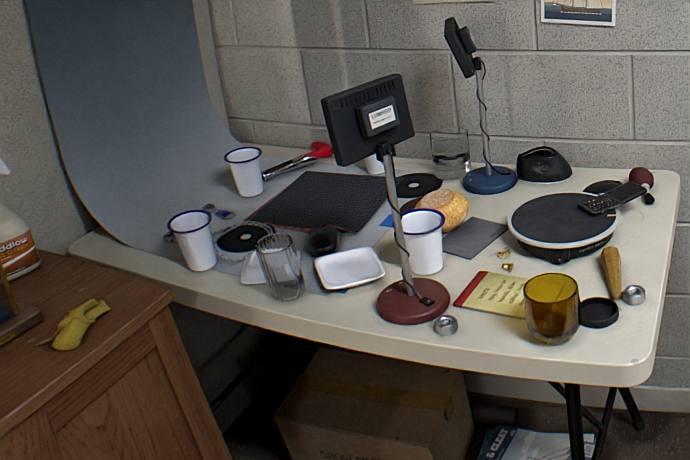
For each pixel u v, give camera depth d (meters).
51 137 1.066
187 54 1.477
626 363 0.842
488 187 1.364
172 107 1.411
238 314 0.953
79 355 0.704
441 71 1.512
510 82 1.489
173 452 0.840
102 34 1.198
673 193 1.341
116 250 1.055
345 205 1.297
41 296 0.820
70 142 1.088
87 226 1.133
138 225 1.140
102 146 1.174
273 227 1.201
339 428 1.249
